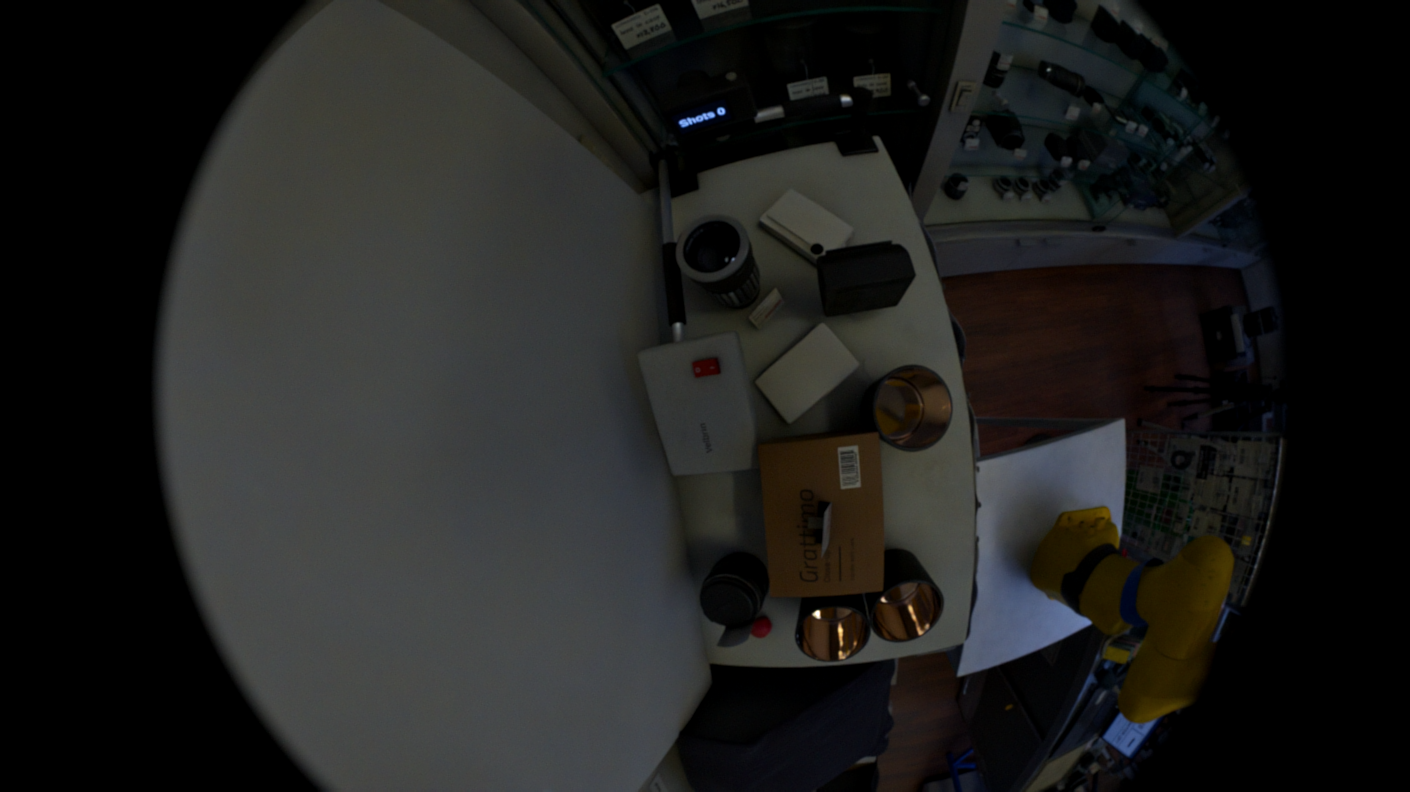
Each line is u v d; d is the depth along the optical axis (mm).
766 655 386
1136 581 132
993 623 372
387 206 123
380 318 128
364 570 91
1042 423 602
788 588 300
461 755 77
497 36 186
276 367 61
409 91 108
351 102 66
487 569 170
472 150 184
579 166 327
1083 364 1020
